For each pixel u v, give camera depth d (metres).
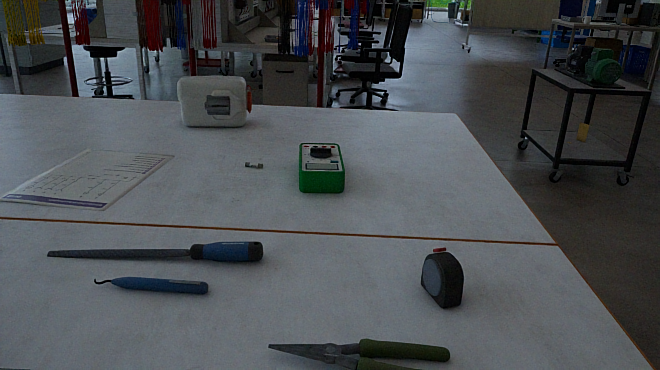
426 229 0.863
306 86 3.939
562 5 8.086
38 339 0.576
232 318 0.624
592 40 7.411
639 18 7.068
